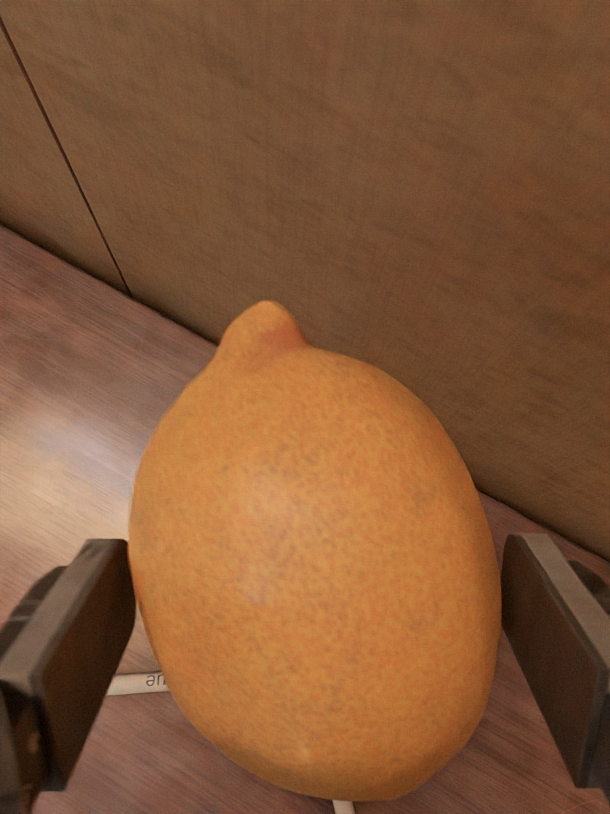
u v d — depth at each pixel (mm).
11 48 181
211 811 251
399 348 220
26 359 308
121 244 273
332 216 170
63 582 96
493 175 128
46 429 297
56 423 299
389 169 142
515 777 264
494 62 106
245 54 134
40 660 79
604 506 249
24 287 321
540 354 177
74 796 249
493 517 300
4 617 269
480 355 195
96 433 298
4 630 91
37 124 214
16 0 160
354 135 139
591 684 78
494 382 206
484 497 303
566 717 86
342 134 140
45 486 288
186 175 192
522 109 111
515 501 301
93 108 186
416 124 127
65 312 318
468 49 106
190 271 259
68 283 323
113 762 254
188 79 152
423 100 121
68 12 153
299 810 254
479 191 134
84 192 244
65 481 290
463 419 246
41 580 103
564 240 133
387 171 143
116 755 255
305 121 143
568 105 106
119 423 301
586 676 79
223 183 185
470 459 282
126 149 197
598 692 77
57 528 283
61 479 290
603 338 156
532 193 127
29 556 278
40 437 296
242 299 256
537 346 174
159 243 250
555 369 180
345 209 164
